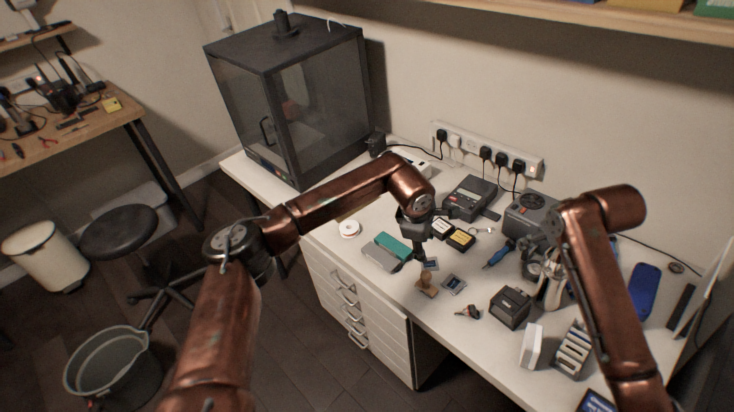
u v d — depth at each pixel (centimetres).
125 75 231.6
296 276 212.5
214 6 218.3
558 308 95.8
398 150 142.8
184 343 50.6
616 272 57.1
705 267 99.3
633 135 94.6
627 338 54.8
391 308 123.0
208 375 44.9
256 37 132.9
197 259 230.4
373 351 166.0
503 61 109.1
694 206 93.3
